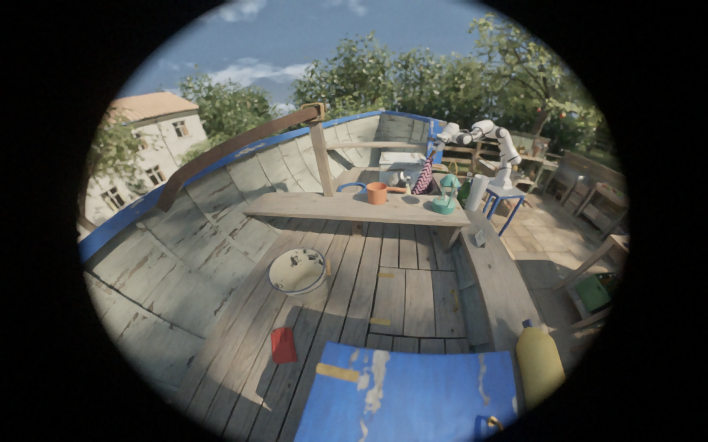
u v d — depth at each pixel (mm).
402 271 836
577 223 1678
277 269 681
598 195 1417
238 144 523
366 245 1024
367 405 207
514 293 473
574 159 1964
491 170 2373
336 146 1989
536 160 2325
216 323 603
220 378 385
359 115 2465
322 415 190
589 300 600
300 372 454
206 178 738
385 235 1086
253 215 1076
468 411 157
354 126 2551
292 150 1540
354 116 2394
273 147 1271
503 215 2124
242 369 437
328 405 210
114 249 301
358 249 1002
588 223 1612
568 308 799
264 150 1172
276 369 466
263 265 937
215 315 654
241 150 902
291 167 1526
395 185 1458
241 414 279
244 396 343
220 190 841
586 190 1573
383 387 239
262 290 787
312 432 156
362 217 813
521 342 285
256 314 668
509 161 1051
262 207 993
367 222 1221
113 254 295
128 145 2271
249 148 965
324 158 843
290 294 572
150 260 449
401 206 859
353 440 143
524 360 240
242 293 766
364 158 2814
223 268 796
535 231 1732
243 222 992
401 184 1495
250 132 533
